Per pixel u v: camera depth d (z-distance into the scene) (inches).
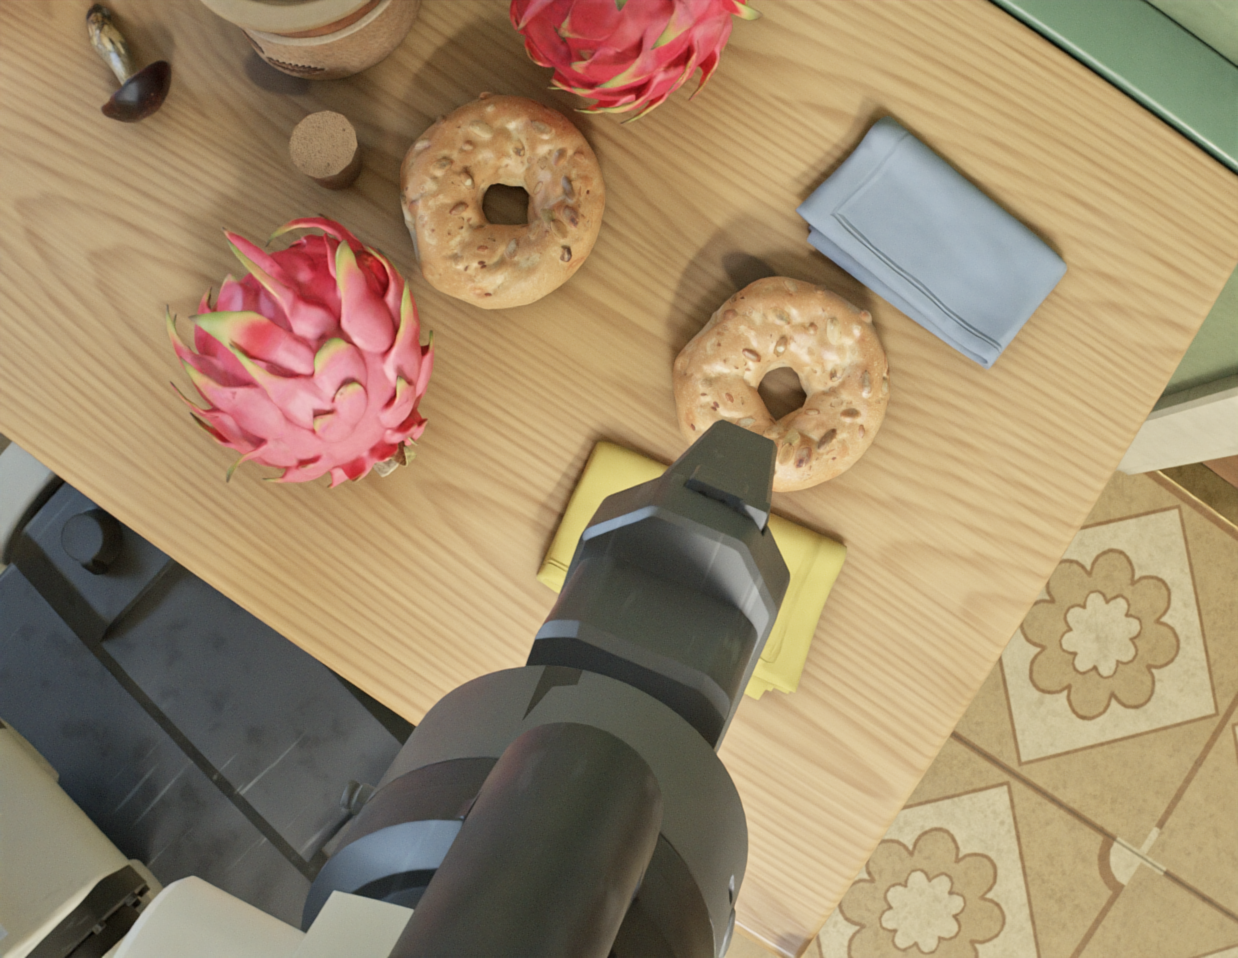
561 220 26.56
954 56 28.13
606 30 24.60
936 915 59.29
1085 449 28.07
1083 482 28.05
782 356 27.04
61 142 27.22
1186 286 28.25
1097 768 59.78
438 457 27.46
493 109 26.54
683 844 14.09
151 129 27.32
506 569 27.47
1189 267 28.26
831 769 27.69
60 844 32.89
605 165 27.74
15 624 51.14
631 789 12.47
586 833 11.72
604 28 24.56
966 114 28.11
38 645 51.17
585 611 16.16
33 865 31.89
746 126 27.89
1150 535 60.14
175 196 27.31
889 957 59.15
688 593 17.10
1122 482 60.13
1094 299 28.15
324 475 27.34
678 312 27.74
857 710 27.73
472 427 27.50
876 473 27.85
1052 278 27.70
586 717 14.63
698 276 27.78
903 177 27.71
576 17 24.52
